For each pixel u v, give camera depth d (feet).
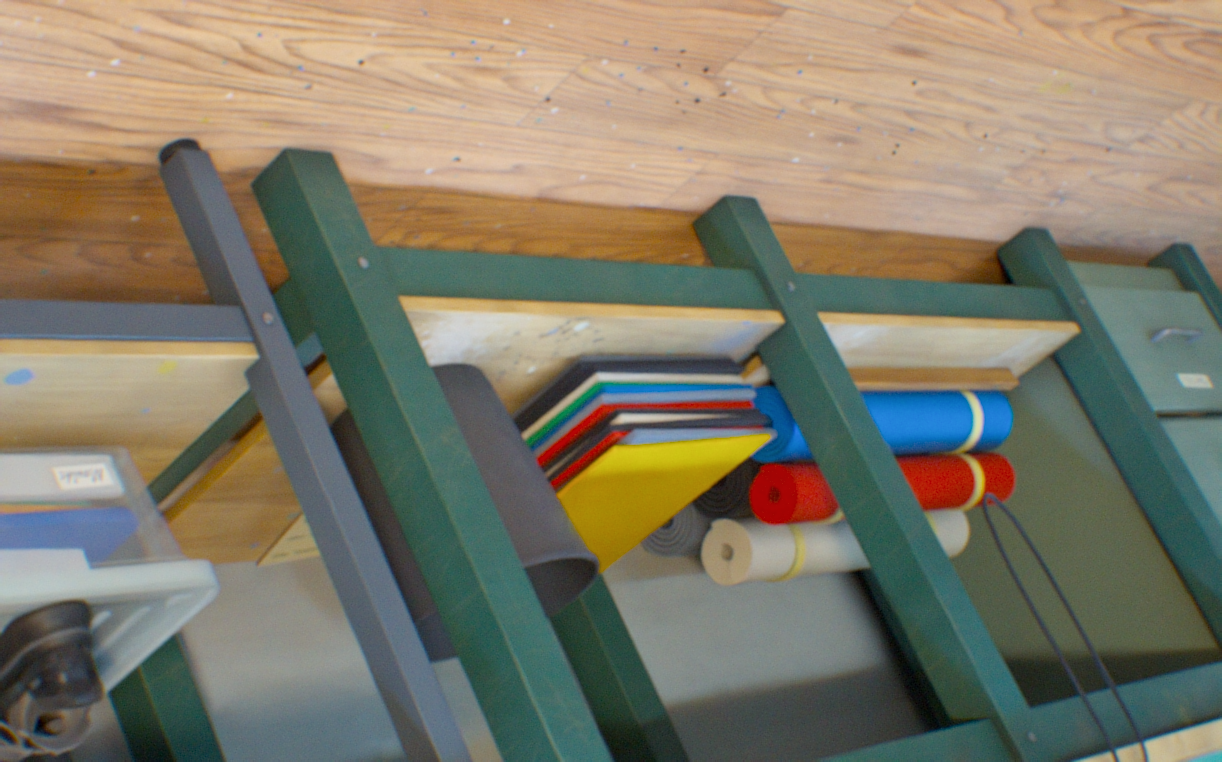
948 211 10.925
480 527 7.114
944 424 10.758
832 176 9.889
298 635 9.245
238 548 8.864
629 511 9.233
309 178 7.546
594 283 8.503
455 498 7.111
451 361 8.126
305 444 6.794
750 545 10.140
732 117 8.899
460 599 7.023
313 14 6.917
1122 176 11.597
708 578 11.513
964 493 10.920
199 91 7.021
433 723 6.480
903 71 9.229
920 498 10.601
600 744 6.915
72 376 6.482
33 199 7.155
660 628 10.987
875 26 8.737
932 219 10.926
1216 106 11.279
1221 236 13.347
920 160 10.177
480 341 8.079
